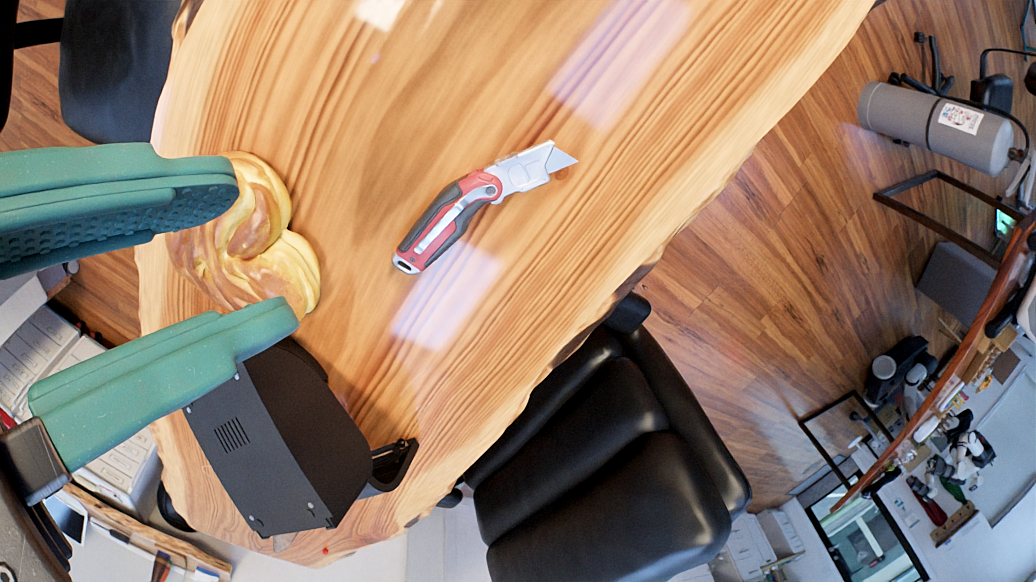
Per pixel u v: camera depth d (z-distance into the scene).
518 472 0.579
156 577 0.701
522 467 0.575
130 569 0.745
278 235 0.236
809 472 3.305
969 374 0.928
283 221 0.240
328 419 0.296
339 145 0.236
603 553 0.383
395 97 0.225
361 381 0.360
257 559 1.222
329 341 0.326
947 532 1.864
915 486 1.504
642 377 0.485
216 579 0.935
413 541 1.765
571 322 0.352
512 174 0.254
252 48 0.186
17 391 0.544
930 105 0.718
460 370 0.368
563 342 0.365
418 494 0.510
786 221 1.262
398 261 0.277
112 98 0.364
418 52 0.212
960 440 1.218
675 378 0.495
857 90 0.987
